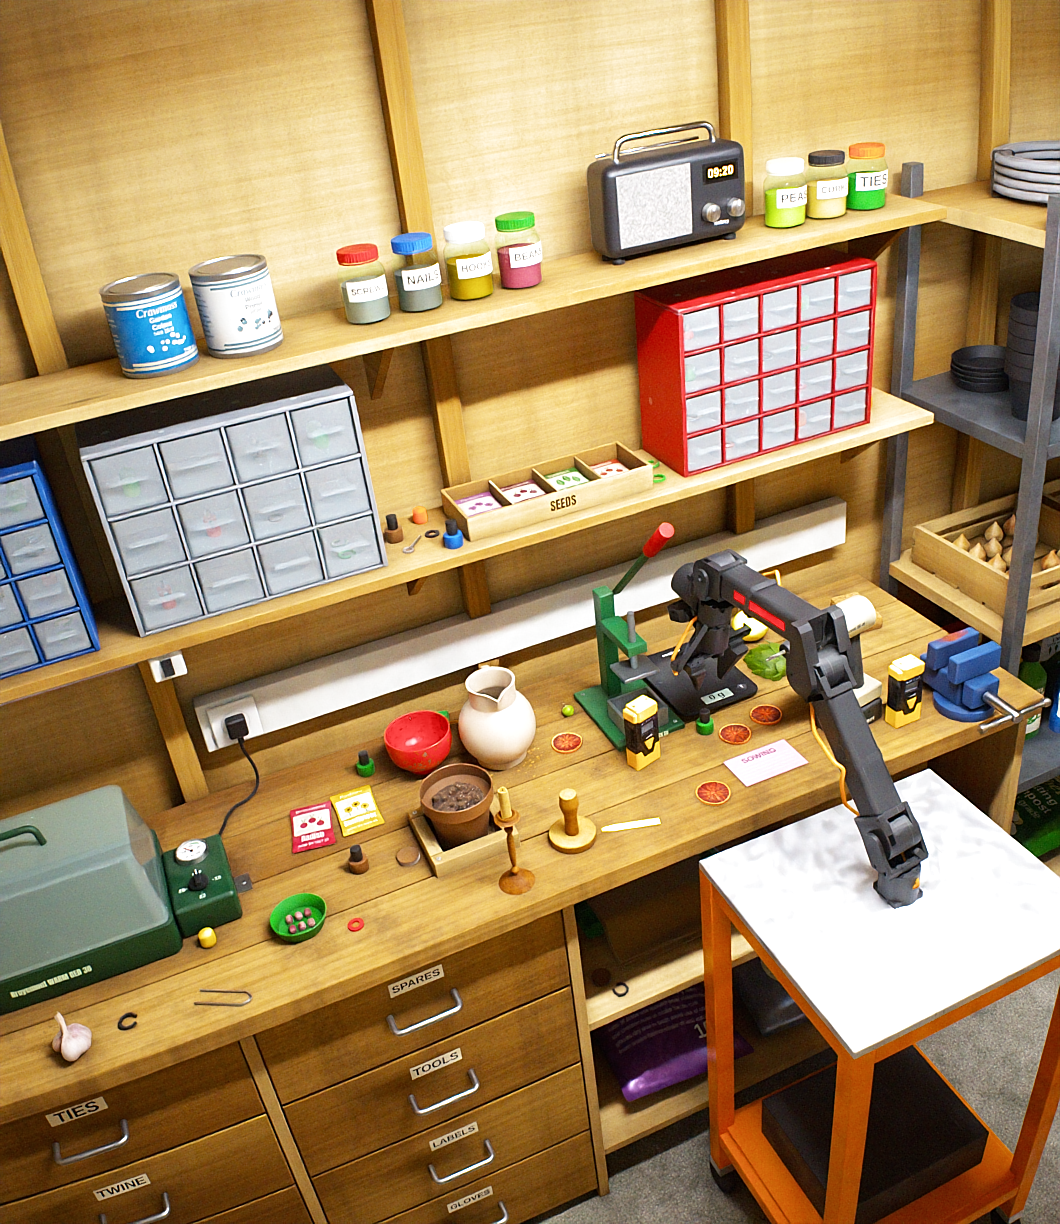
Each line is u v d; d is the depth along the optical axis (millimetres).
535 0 1728
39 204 1576
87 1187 1684
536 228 1893
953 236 2249
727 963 1892
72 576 1625
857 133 2058
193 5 1541
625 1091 2226
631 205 1756
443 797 1854
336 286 1801
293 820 1975
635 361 2082
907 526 2554
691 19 1839
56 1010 1660
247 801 2042
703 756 2010
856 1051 1471
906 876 1648
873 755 1650
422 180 1744
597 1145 2162
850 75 2000
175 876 1803
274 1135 1793
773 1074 2319
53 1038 1613
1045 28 2117
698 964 2089
